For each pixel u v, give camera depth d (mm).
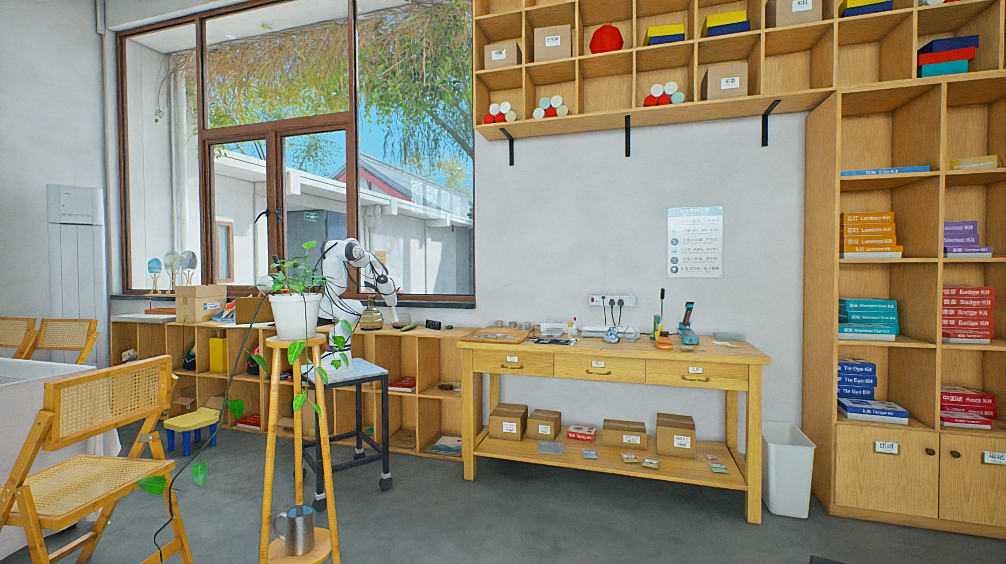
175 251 3918
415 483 2460
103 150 4100
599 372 2264
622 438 2515
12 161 3497
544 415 2719
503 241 2979
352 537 1974
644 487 2403
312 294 1597
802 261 2461
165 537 1981
